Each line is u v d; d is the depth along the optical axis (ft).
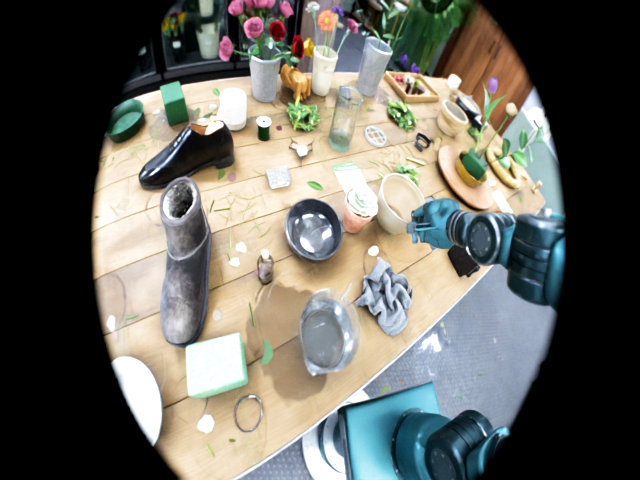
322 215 2.167
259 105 2.845
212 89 2.780
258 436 1.325
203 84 2.789
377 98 3.763
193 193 1.421
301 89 2.994
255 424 1.352
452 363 5.069
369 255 2.198
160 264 1.636
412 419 1.740
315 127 2.918
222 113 2.246
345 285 1.981
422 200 2.272
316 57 2.940
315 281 1.924
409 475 1.522
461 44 10.706
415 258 2.334
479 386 4.948
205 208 1.967
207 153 2.009
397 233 2.288
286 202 2.232
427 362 4.936
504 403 4.865
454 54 11.233
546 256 0.747
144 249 1.647
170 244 1.384
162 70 5.809
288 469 3.432
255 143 2.505
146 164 1.834
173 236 1.351
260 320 1.664
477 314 5.930
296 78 2.959
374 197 2.134
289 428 1.393
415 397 1.980
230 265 1.794
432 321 2.039
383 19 2.797
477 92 10.722
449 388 4.766
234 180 2.186
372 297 1.898
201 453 1.187
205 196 2.023
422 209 1.611
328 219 2.154
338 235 2.037
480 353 5.379
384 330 1.865
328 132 2.940
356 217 1.999
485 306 6.139
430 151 3.421
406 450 1.575
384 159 2.986
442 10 7.244
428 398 2.002
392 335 1.844
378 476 1.615
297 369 1.576
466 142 3.986
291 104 2.851
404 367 4.759
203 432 1.246
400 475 1.643
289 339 1.657
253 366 1.510
